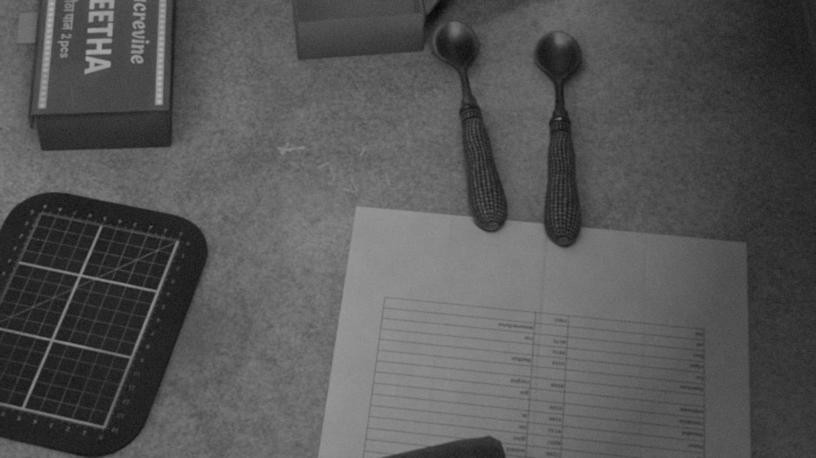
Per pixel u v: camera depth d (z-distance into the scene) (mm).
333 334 1169
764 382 1128
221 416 1134
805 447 1097
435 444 1111
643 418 1115
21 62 1339
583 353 1148
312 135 1278
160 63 1278
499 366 1145
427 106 1290
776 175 1233
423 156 1260
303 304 1185
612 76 1298
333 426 1124
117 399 1142
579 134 1265
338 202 1238
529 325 1164
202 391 1147
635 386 1130
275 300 1189
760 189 1226
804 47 726
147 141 1274
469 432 1116
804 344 1145
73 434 1127
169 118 1270
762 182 1229
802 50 729
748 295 1171
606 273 1187
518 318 1168
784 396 1121
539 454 1103
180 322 1177
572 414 1120
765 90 1282
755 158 1243
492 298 1179
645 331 1156
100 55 1286
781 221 1207
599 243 1203
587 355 1147
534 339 1157
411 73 1311
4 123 1301
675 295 1172
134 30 1300
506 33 1331
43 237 1228
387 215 1227
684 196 1225
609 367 1140
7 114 1307
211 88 1312
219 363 1160
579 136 1264
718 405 1118
